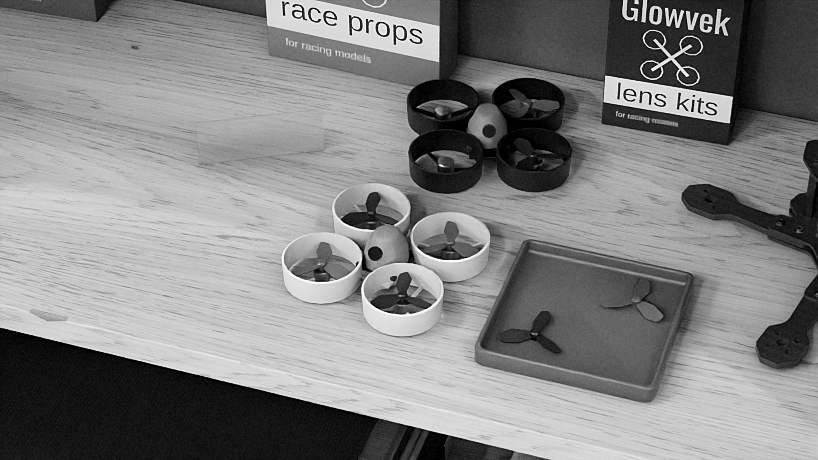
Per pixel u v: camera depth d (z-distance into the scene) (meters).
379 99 1.271
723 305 1.117
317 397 1.080
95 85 1.284
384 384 1.069
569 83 1.283
